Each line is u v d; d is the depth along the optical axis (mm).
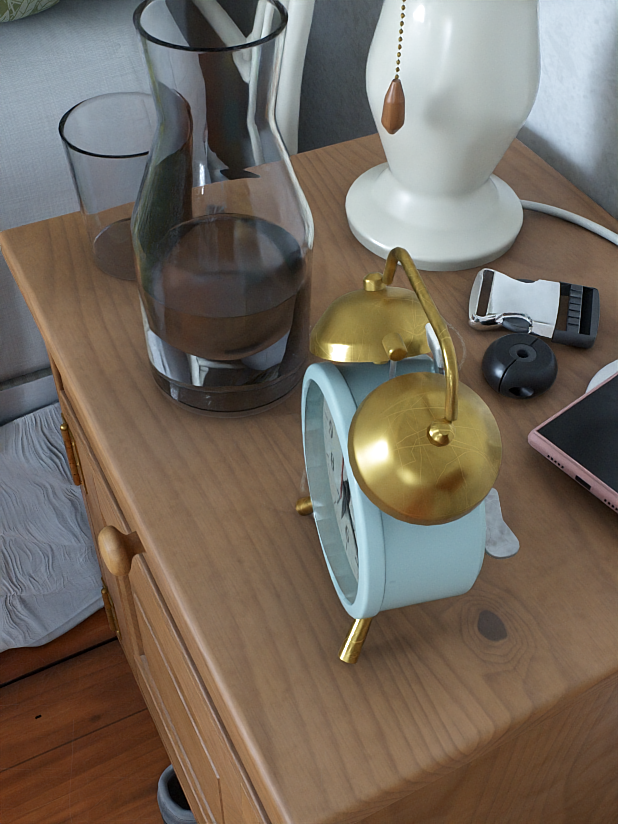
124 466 473
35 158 722
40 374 871
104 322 546
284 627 413
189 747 706
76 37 723
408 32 504
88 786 983
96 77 723
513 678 399
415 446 310
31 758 1002
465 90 508
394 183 590
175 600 425
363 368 365
